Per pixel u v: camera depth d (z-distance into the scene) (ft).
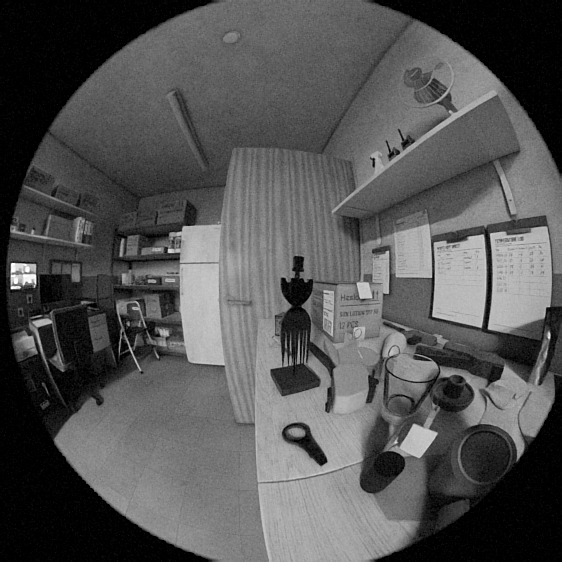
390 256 2.405
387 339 1.252
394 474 0.168
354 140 2.919
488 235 0.766
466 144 0.502
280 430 0.557
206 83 1.595
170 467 1.085
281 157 2.977
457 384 0.466
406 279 2.062
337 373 0.861
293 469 0.339
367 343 1.582
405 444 0.325
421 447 0.263
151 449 1.267
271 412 0.682
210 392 4.015
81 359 1.348
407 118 1.292
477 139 0.365
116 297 5.171
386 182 1.592
